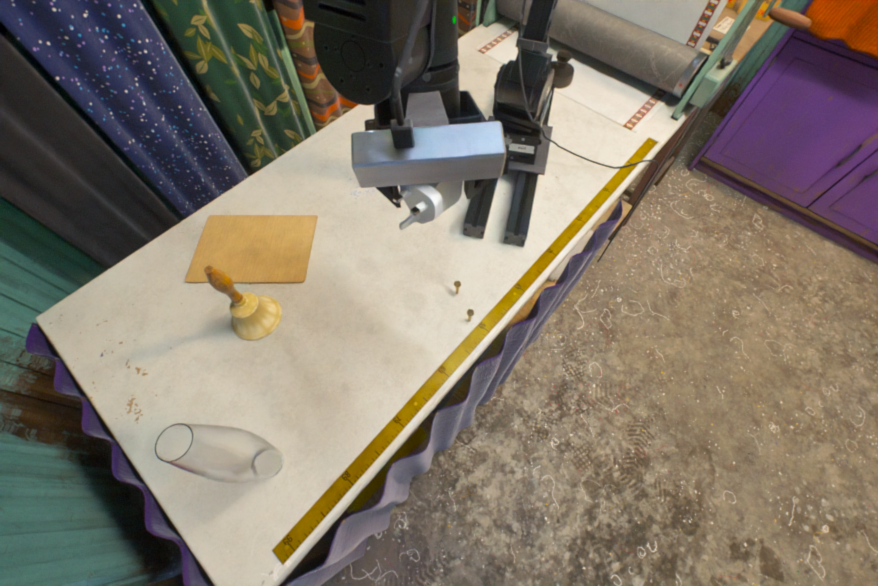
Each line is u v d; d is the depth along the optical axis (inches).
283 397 24.06
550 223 30.62
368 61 9.19
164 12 28.14
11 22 22.69
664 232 68.99
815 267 65.78
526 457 51.36
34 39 23.90
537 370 56.94
